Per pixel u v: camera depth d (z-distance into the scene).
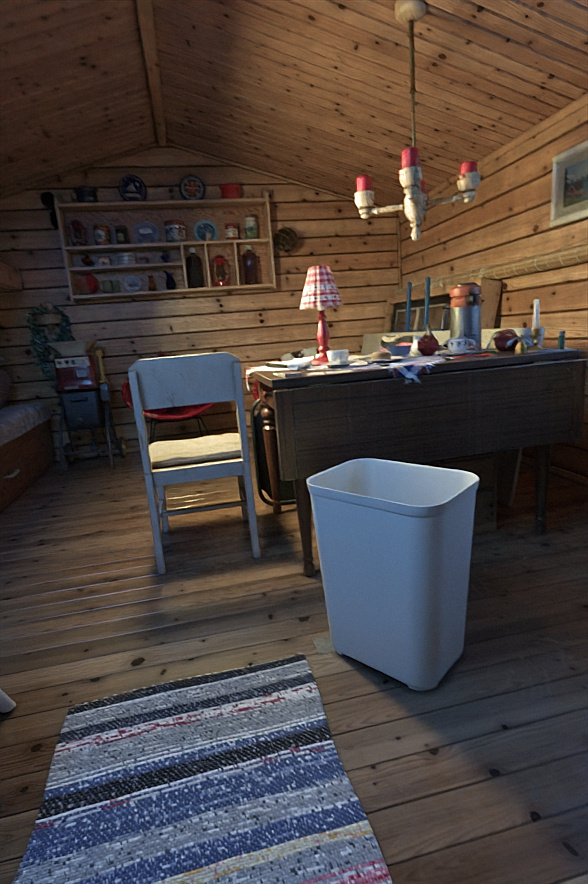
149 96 2.980
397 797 0.921
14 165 3.177
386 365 1.692
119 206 3.589
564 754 0.981
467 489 1.127
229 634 1.469
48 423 3.870
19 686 1.314
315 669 1.287
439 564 1.085
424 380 1.626
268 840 0.856
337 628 1.307
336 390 1.568
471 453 1.720
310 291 1.932
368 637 1.236
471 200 1.964
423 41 2.054
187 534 2.255
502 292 2.959
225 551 2.043
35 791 0.995
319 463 1.606
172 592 1.743
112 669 1.353
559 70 2.058
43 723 1.176
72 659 1.411
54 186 3.573
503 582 1.633
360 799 0.922
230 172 3.805
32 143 2.999
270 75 2.534
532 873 0.777
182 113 3.164
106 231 3.598
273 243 3.980
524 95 2.272
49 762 1.062
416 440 1.665
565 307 2.461
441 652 1.167
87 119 2.965
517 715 1.087
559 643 1.311
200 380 1.815
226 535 2.208
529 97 2.279
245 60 2.448
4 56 2.177
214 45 2.378
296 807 0.912
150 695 1.234
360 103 2.620
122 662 1.379
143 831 0.890
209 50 2.427
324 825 0.875
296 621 1.508
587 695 1.127
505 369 1.682
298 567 1.853
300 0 1.966
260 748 1.049
